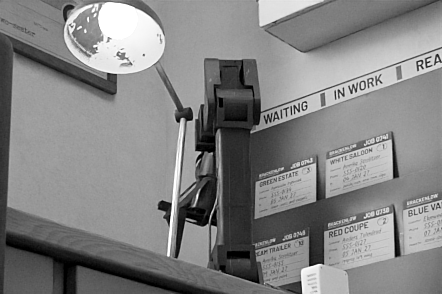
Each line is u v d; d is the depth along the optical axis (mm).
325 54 2256
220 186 1755
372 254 1987
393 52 2149
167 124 2494
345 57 2221
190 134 2439
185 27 2544
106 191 2288
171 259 1293
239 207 1749
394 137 2085
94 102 2332
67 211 2185
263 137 2293
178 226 1978
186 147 2436
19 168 2116
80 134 2273
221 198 1750
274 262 2128
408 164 2049
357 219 2038
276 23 2174
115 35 1545
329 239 2063
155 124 2471
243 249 1730
